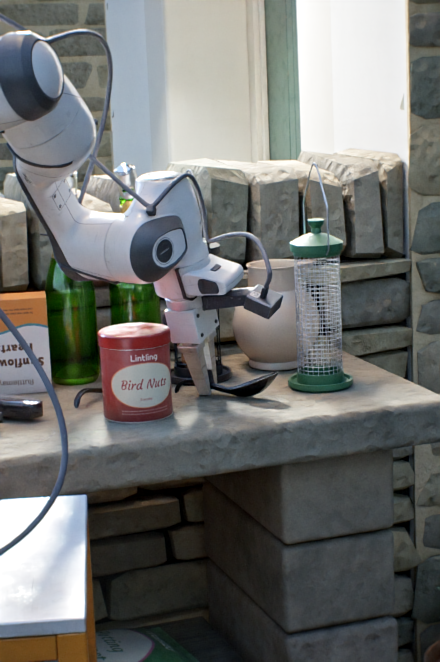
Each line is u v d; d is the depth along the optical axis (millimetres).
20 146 1856
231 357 2478
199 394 2222
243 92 3956
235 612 2424
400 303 2641
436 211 2626
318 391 2210
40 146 1848
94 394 2263
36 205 2015
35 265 2417
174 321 2155
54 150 1855
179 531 2574
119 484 1994
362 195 2577
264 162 2735
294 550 2180
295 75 3720
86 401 2222
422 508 2732
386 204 2597
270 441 2058
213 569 2517
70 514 1705
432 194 2621
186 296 2118
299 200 2573
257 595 2307
